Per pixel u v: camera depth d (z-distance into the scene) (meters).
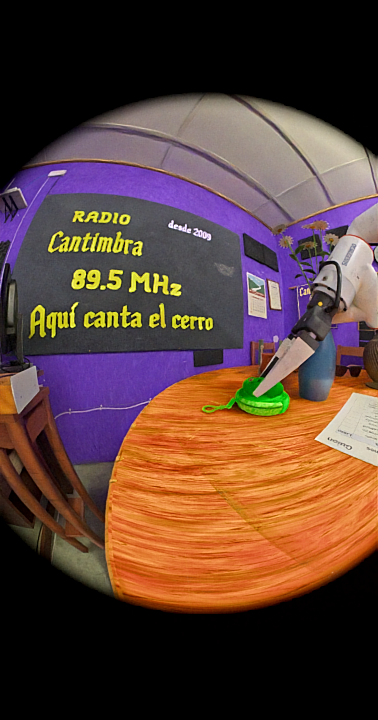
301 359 0.170
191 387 0.379
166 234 0.845
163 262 0.867
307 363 0.260
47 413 0.261
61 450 0.276
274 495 0.076
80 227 0.523
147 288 0.831
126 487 0.081
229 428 0.189
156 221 0.788
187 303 0.991
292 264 1.506
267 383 0.208
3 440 0.094
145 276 0.814
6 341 0.178
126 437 0.153
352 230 0.233
